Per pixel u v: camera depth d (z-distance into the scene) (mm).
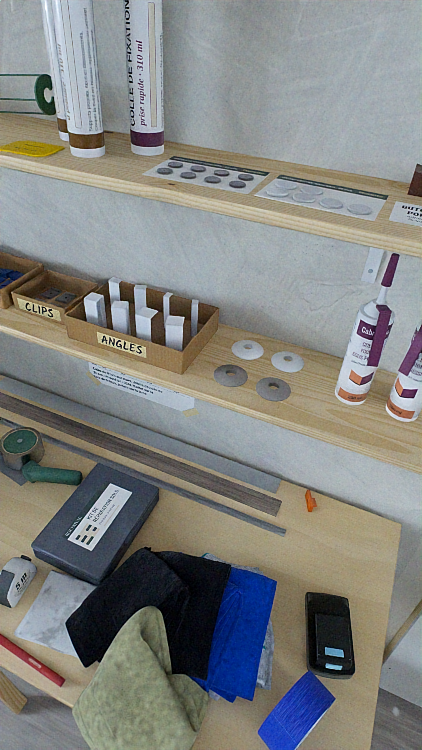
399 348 819
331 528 1020
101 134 670
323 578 932
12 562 857
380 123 638
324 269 791
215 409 1098
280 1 606
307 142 689
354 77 620
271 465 1132
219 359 851
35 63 789
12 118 832
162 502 1048
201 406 1112
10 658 794
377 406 776
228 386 794
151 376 807
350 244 749
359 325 692
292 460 1092
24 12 747
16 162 663
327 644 798
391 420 753
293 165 700
